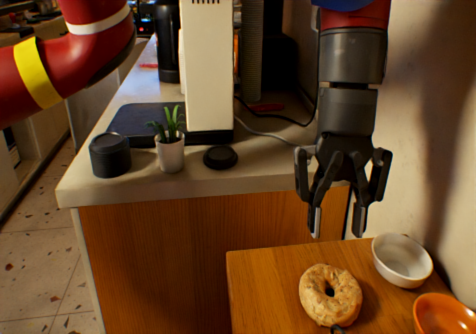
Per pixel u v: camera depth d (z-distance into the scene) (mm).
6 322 1498
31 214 2142
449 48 468
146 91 1222
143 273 805
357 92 370
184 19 726
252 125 971
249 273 504
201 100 804
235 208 767
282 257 532
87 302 1590
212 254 811
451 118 470
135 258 784
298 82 1207
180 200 737
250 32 1047
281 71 1223
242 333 422
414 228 564
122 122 883
